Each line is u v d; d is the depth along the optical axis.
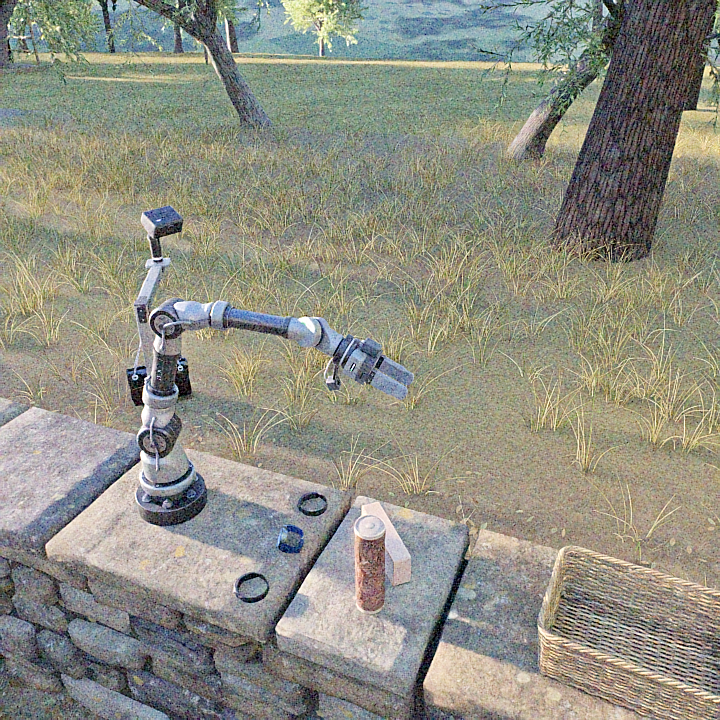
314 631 1.305
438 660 1.246
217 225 5.969
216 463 1.784
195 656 1.514
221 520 1.587
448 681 1.207
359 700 1.341
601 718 1.142
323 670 1.353
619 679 1.117
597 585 1.334
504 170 7.838
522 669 1.227
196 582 1.417
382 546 1.270
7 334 4.076
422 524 1.571
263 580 1.421
